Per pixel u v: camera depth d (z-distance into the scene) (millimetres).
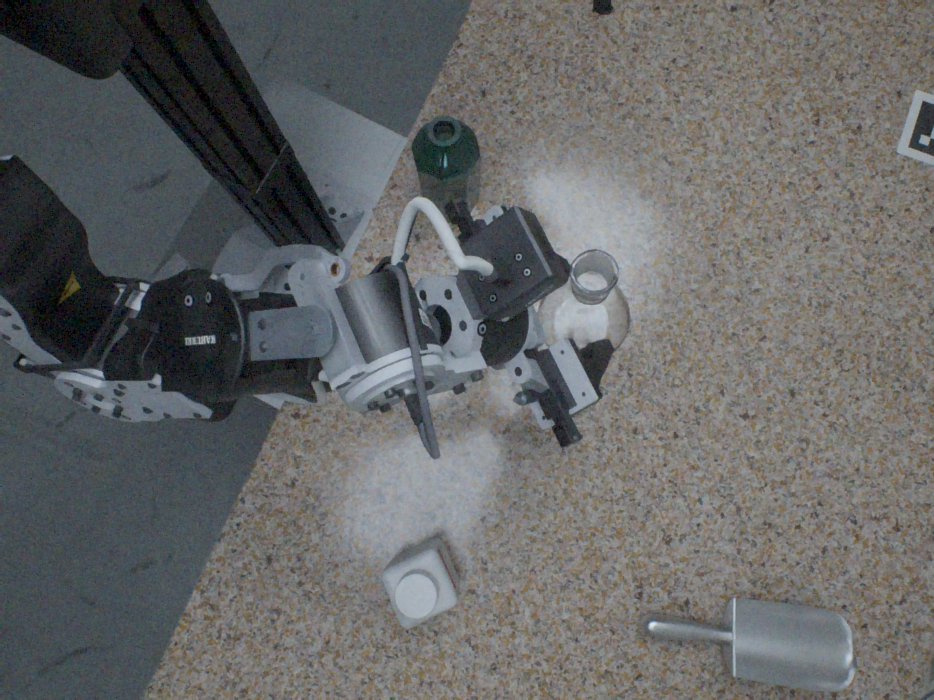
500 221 336
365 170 1021
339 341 315
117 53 375
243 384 349
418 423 339
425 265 750
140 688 1351
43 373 439
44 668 1357
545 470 715
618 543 704
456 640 689
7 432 1430
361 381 321
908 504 710
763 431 722
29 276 365
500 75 786
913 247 754
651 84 784
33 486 1413
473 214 759
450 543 704
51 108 1545
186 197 1512
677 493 712
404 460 717
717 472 715
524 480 714
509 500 710
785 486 713
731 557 701
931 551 702
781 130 775
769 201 762
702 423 723
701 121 777
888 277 748
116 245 1494
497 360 401
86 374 428
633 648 687
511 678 683
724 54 790
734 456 718
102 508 1406
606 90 783
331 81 1556
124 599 1378
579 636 689
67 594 1379
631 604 694
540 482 713
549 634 690
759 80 785
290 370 364
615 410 725
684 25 796
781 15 798
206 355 353
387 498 711
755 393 728
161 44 461
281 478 714
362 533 705
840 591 696
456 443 720
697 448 719
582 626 691
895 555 702
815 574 699
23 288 363
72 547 1394
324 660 686
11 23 358
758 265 750
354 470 715
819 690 646
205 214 1010
